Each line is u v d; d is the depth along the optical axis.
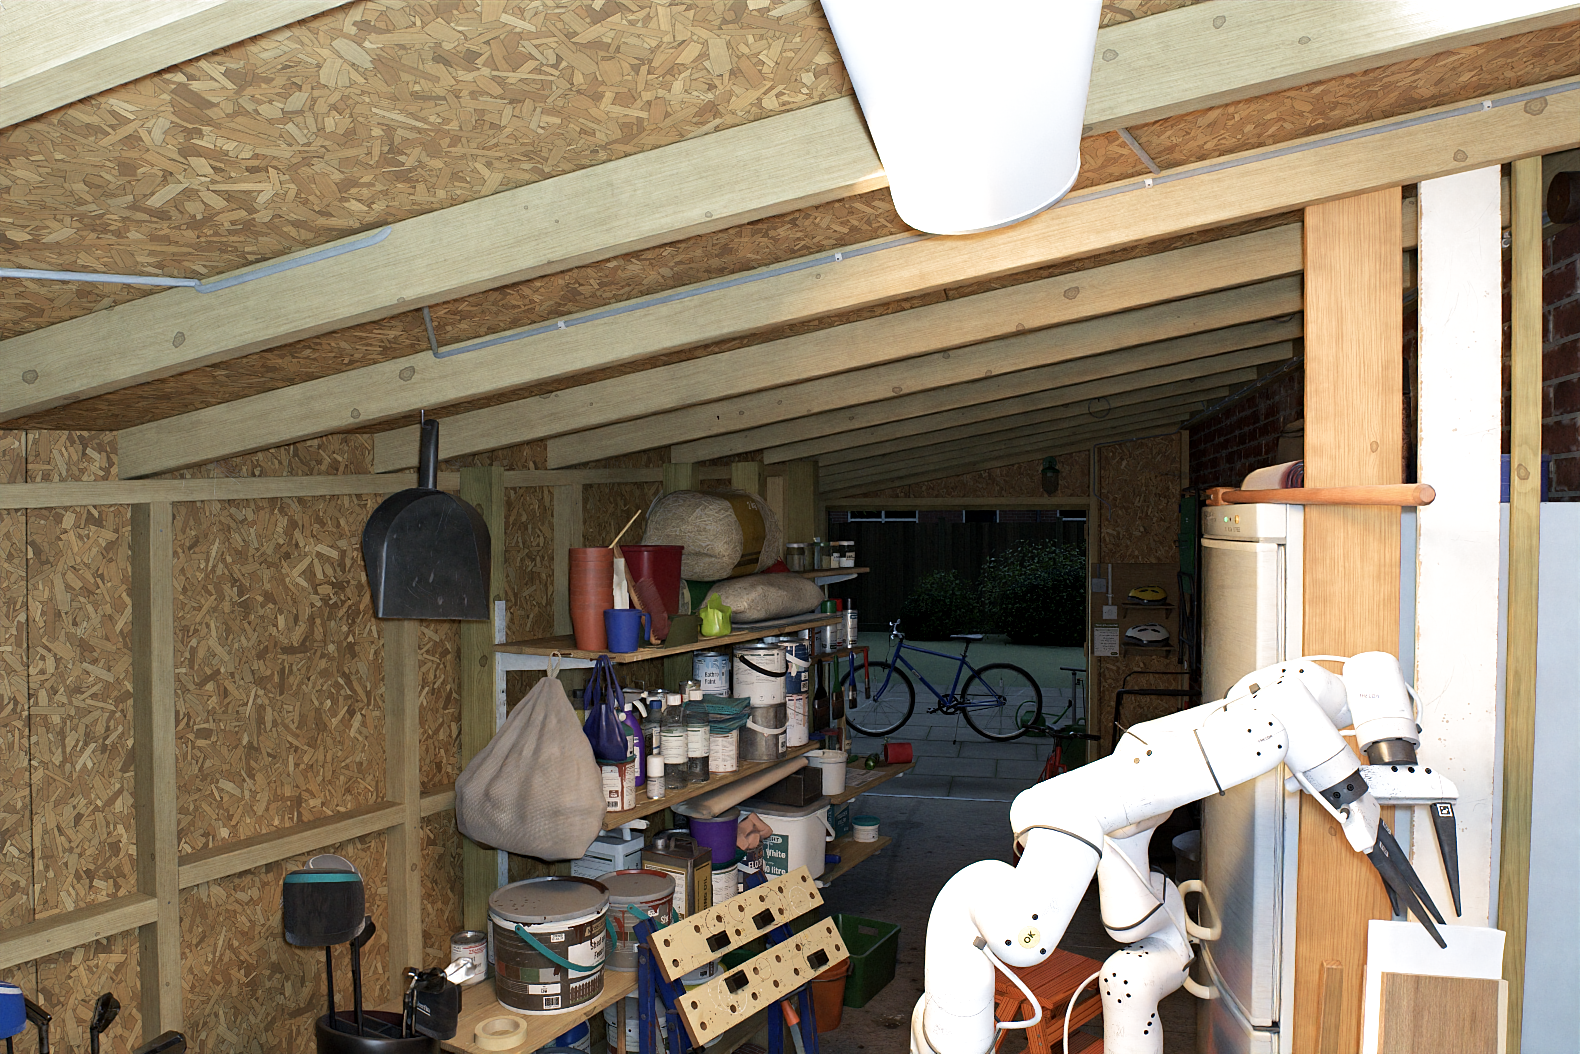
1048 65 0.803
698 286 1.852
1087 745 6.859
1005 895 1.195
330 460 2.561
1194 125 1.507
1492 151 1.580
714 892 2.917
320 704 2.535
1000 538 17.007
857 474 6.099
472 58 0.971
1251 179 1.656
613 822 2.492
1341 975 1.483
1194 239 2.206
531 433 2.580
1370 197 1.663
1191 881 2.465
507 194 1.290
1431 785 1.361
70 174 1.034
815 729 3.873
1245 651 1.931
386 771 2.698
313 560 2.520
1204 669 2.286
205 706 2.282
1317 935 1.722
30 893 1.969
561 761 2.416
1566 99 1.556
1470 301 1.637
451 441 2.626
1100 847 1.197
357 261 1.335
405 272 1.320
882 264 1.783
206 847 2.281
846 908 5.007
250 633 2.376
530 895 2.521
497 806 2.437
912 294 1.805
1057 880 1.185
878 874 5.493
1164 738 1.618
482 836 2.496
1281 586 1.867
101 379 1.422
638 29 0.976
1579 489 1.965
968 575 17.124
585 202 1.268
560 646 2.702
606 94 1.093
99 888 2.081
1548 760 1.770
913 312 2.380
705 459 3.756
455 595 2.040
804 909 2.765
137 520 2.129
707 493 3.266
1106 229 1.704
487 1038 2.223
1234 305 2.803
